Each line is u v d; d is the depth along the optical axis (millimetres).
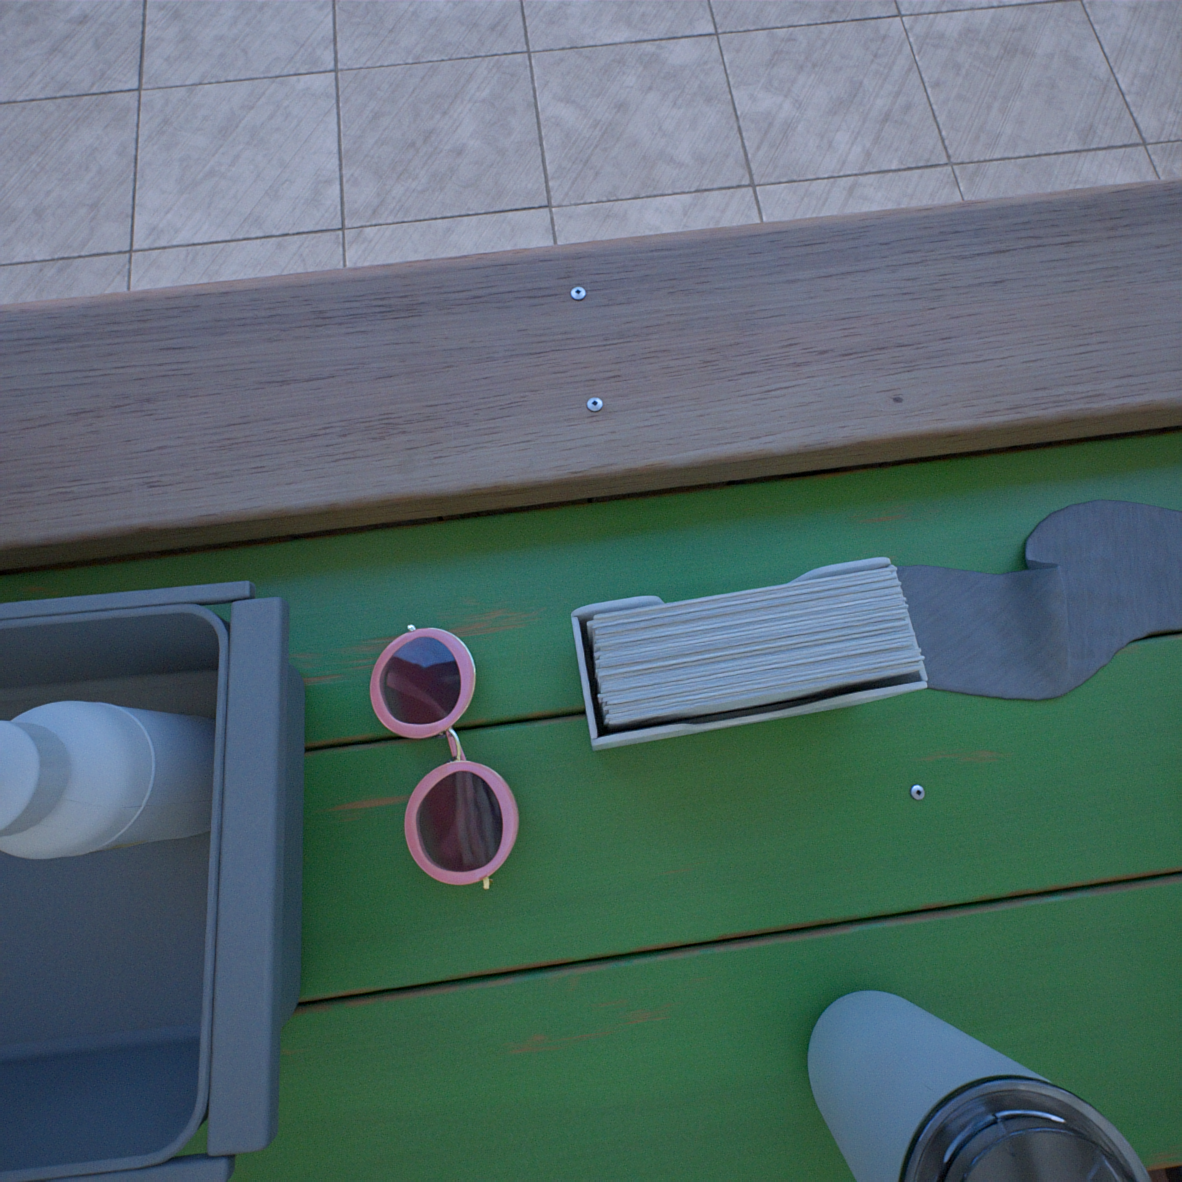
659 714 289
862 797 374
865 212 418
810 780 376
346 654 394
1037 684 386
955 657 392
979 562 410
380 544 412
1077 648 394
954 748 381
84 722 267
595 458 373
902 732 383
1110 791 375
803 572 408
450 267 406
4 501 365
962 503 420
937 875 364
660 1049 342
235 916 261
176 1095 282
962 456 464
